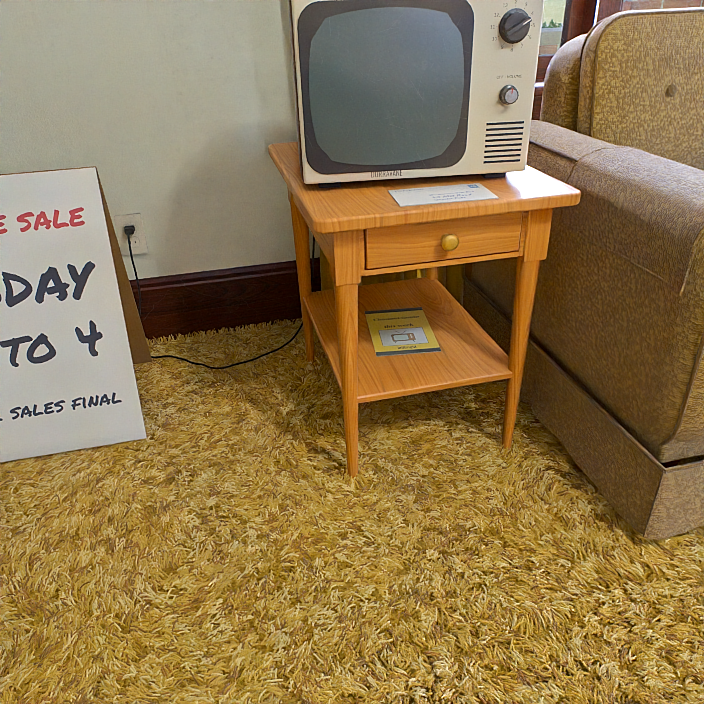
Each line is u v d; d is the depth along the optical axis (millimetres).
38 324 1314
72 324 1329
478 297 1631
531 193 1027
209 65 1526
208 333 1851
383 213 964
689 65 1326
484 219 1047
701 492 1054
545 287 1298
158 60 1495
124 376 1375
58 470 1340
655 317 985
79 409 1370
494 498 1221
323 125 1009
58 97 1484
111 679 920
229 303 1827
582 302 1173
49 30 1415
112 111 1526
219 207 1701
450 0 938
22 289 1293
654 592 1028
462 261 1082
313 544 1138
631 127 1357
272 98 1597
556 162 1212
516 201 1005
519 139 1055
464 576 1058
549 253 1261
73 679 925
